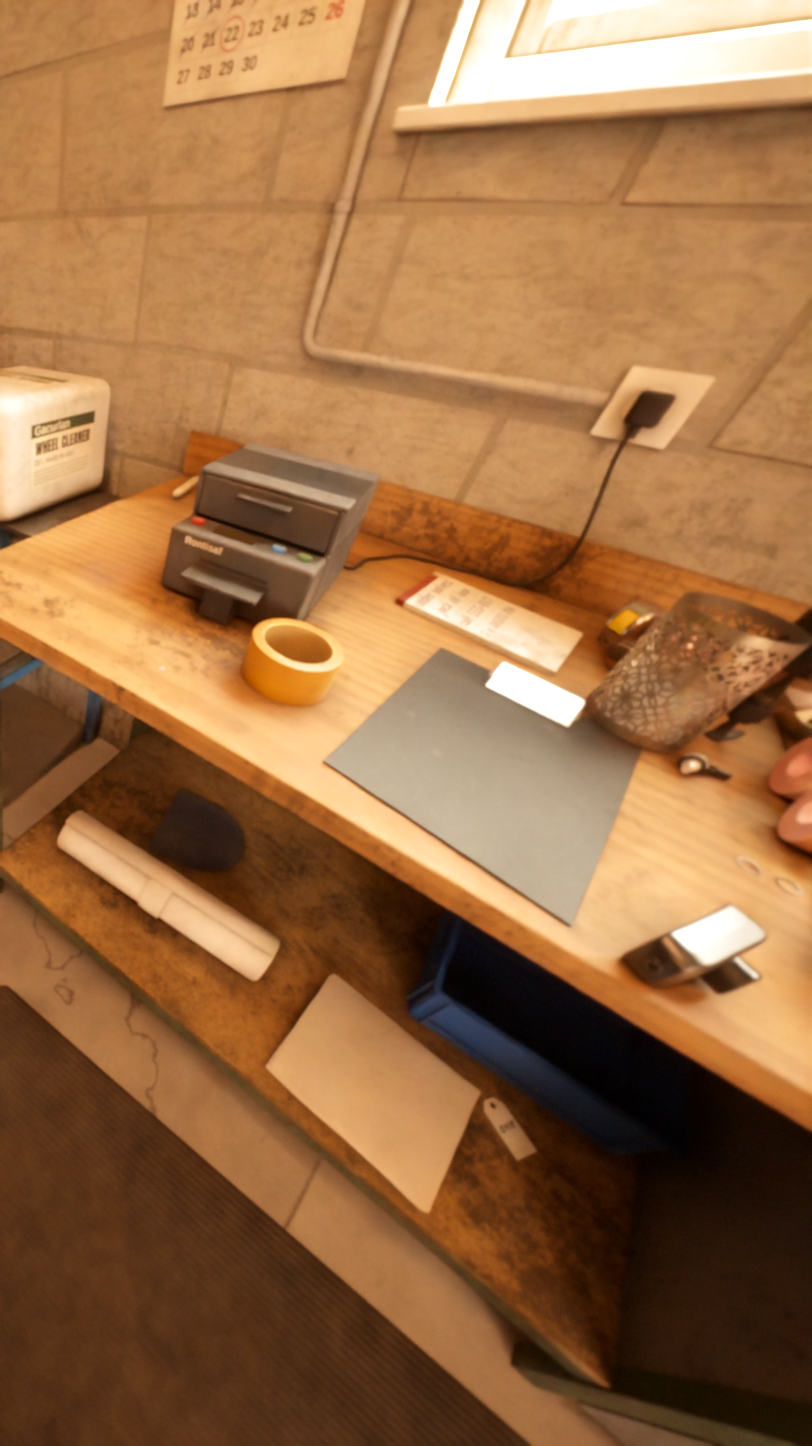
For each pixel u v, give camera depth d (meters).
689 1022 0.310
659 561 0.630
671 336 0.540
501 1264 0.676
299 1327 0.761
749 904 0.368
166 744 1.491
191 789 1.372
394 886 1.146
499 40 0.551
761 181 0.448
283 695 0.550
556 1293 0.648
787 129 0.424
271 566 0.605
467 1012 0.834
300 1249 0.834
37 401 0.969
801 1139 0.579
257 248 0.798
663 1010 0.318
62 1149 0.964
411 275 0.682
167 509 0.946
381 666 0.605
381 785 0.469
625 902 0.376
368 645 0.637
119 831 1.284
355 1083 0.855
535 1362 0.681
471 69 0.578
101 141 0.870
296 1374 0.722
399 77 0.589
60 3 0.795
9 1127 0.993
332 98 0.641
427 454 0.778
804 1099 0.278
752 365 0.507
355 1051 0.893
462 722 0.528
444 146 0.593
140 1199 0.901
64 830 1.188
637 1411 0.556
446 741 0.508
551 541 0.699
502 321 0.639
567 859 0.404
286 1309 0.779
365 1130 0.801
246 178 0.757
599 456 0.634
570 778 0.468
